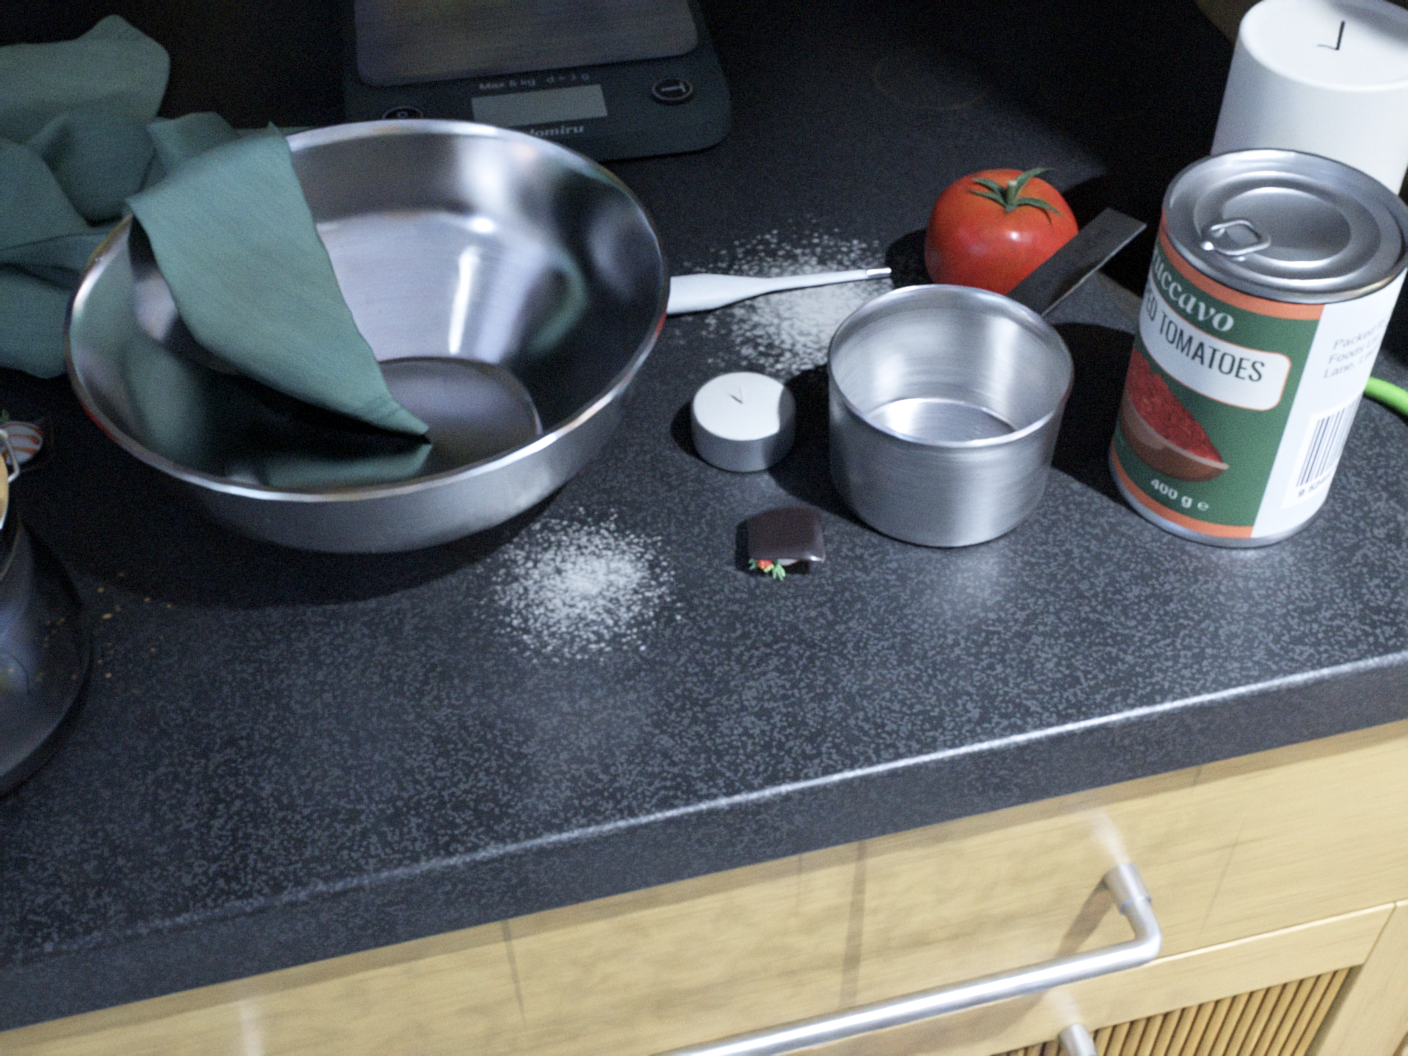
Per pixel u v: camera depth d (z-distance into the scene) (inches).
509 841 19.49
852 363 23.42
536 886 20.01
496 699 20.94
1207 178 21.25
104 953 18.84
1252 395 20.59
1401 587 21.98
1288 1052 31.41
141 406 22.60
